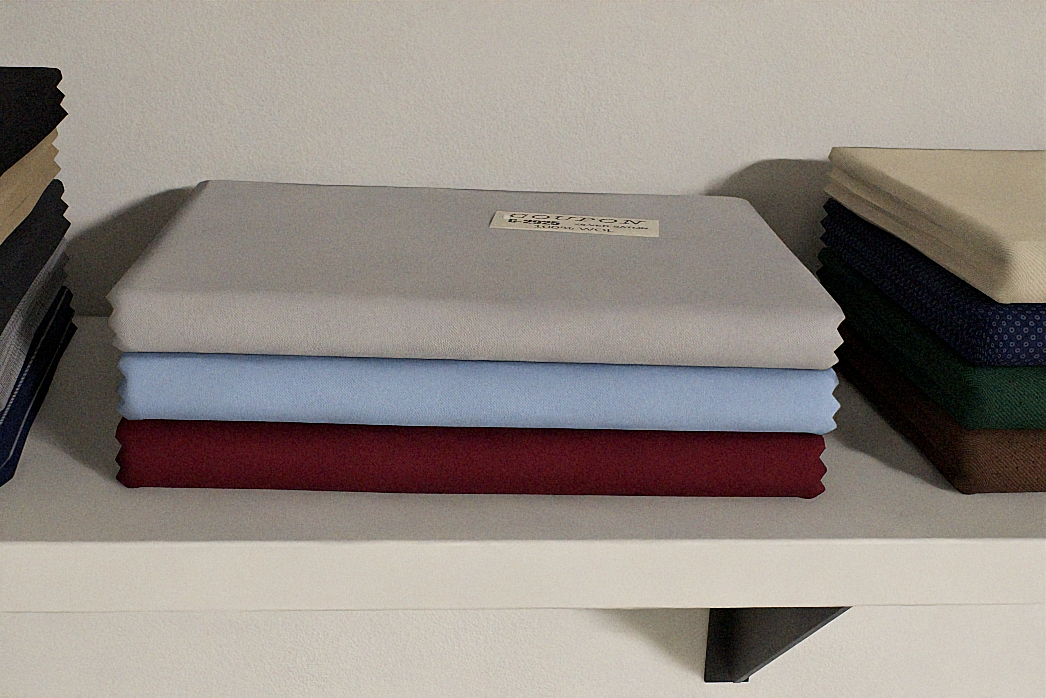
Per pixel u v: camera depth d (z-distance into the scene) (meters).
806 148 0.742
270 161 0.718
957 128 0.746
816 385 0.532
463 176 0.729
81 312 0.730
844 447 0.600
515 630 0.802
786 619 0.701
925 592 0.524
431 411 0.523
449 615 0.796
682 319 0.518
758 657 0.749
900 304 0.607
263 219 0.619
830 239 0.703
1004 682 0.842
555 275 0.552
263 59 0.704
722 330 0.518
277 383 0.519
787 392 0.530
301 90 0.710
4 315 0.536
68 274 0.724
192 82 0.704
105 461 0.555
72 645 0.780
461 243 0.595
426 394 0.522
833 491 0.556
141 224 0.720
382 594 0.504
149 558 0.492
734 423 0.531
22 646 0.777
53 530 0.496
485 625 0.800
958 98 0.742
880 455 0.593
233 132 0.712
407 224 0.623
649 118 0.730
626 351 0.519
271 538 0.497
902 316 0.612
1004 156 0.695
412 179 0.727
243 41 0.701
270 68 0.705
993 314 0.536
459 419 0.525
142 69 0.700
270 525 0.507
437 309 0.516
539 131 0.726
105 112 0.704
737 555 0.513
